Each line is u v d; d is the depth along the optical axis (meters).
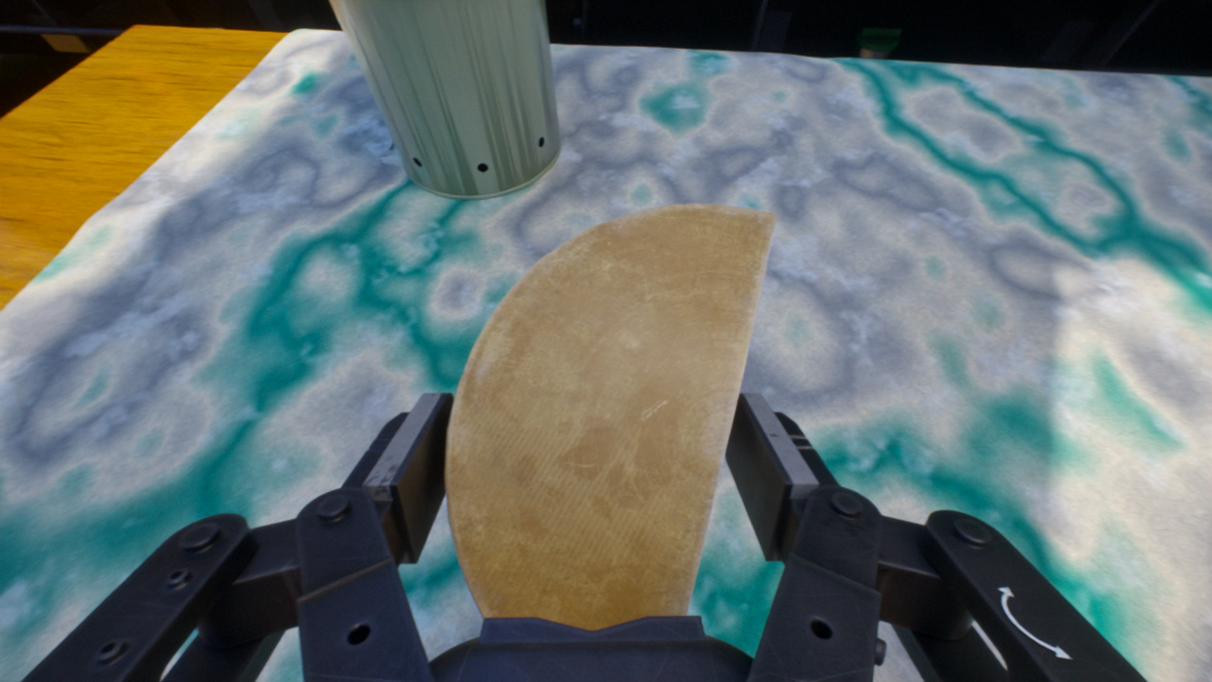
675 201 0.444
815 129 0.496
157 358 0.362
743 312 0.120
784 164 0.465
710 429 0.110
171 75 0.597
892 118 0.502
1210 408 0.320
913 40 0.970
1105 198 0.433
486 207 0.446
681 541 0.102
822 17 1.032
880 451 0.309
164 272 0.410
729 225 0.129
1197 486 0.293
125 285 0.403
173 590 0.065
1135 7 0.653
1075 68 0.899
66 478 0.312
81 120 0.547
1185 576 0.266
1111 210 0.425
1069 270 0.388
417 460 0.096
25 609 0.271
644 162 0.476
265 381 0.349
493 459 0.106
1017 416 0.320
